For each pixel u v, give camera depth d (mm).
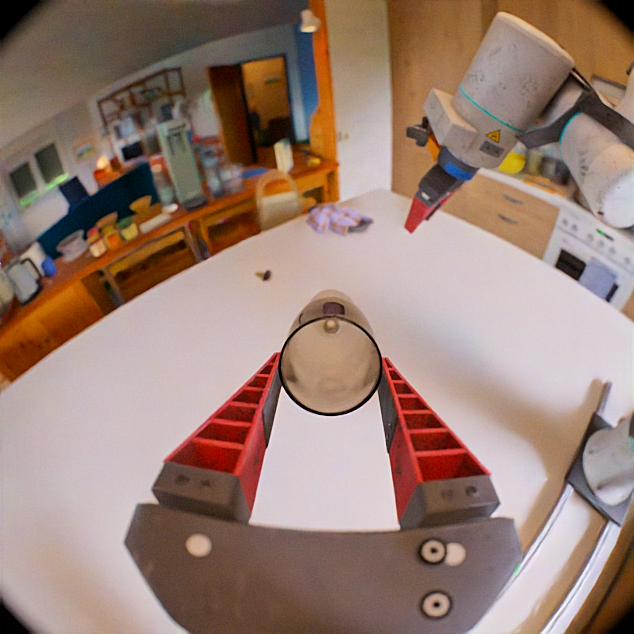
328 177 1911
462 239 913
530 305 670
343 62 1338
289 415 533
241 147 4386
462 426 477
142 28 1574
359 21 1176
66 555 297
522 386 512
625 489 249
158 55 2907
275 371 150
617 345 529
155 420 535
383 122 1794
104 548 330
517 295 701
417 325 661
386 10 1181
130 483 433
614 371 481
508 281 745
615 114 120
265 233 1032
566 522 301
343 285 783
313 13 1072
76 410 550
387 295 741
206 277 874
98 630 200
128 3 943
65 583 251
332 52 1259
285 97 5278
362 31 1237
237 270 881
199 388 588
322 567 53
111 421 532
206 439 97
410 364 588
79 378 622
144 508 62
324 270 837
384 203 1140
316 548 58
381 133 1846
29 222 4202
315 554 56
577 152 179
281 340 666
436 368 574
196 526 60
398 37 1291
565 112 171
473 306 687
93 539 338
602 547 226
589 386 474
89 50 1460
